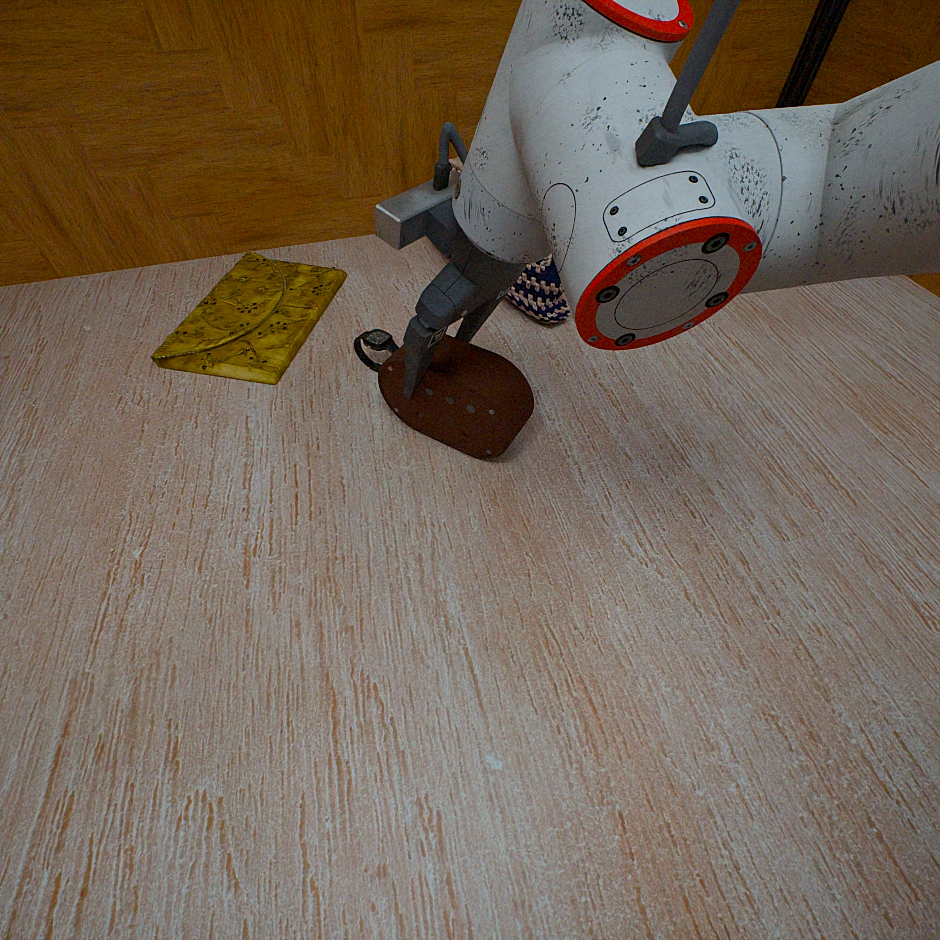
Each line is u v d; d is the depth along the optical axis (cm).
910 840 33.0
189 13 57.8
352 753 36.1
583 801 34.3
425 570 45.2
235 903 31.0
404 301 71.3
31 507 49.4
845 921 30.6
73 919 30.6
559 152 22.0
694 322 24.6
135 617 42.4
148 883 31.6
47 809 34.0
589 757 36.0
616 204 19.6
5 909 30.9
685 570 45.2
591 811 34.0
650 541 47.0
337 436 55.2
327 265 77.3
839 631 41.7
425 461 53.0
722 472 52.1
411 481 51.4
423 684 39.1
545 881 31.7
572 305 22.4
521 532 47.6
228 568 45.3
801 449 54.1
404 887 31.5
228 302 67.4
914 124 17.1
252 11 59.2
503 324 67.9
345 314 69.3
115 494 50.3
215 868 32.1
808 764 35.7
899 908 30.9
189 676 39.4
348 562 45.6
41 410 57.7
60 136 62.7
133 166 67.2
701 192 18.8
